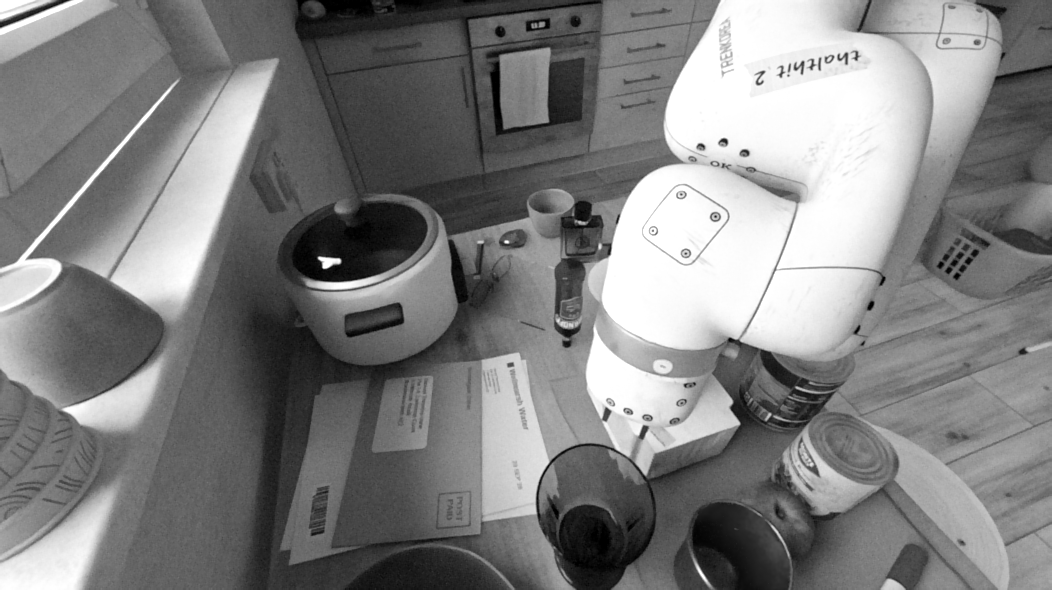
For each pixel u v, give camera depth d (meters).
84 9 0.547
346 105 1.790
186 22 0.744
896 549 0.426
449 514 0.468
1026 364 1.406
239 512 0.470
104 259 0.385
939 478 0.744
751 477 0.484
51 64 0.459
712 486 0.478
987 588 0.402
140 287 0.354
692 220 0.193
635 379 0.256
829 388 0.451
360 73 1.728
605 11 1.862
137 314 0.296
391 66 1.746
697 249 0.194
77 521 0.221
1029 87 3.043
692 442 0.445
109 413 0.267
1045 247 1.661
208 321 0.504
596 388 0.282
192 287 0.352
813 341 0.188
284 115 1.089
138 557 0.327
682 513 0.460
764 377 0.494
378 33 1.657
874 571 0.414
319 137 1.482
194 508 0.401
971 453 1.206
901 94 0.187
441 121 1.958
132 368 0.287
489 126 2.001
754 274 0.187
